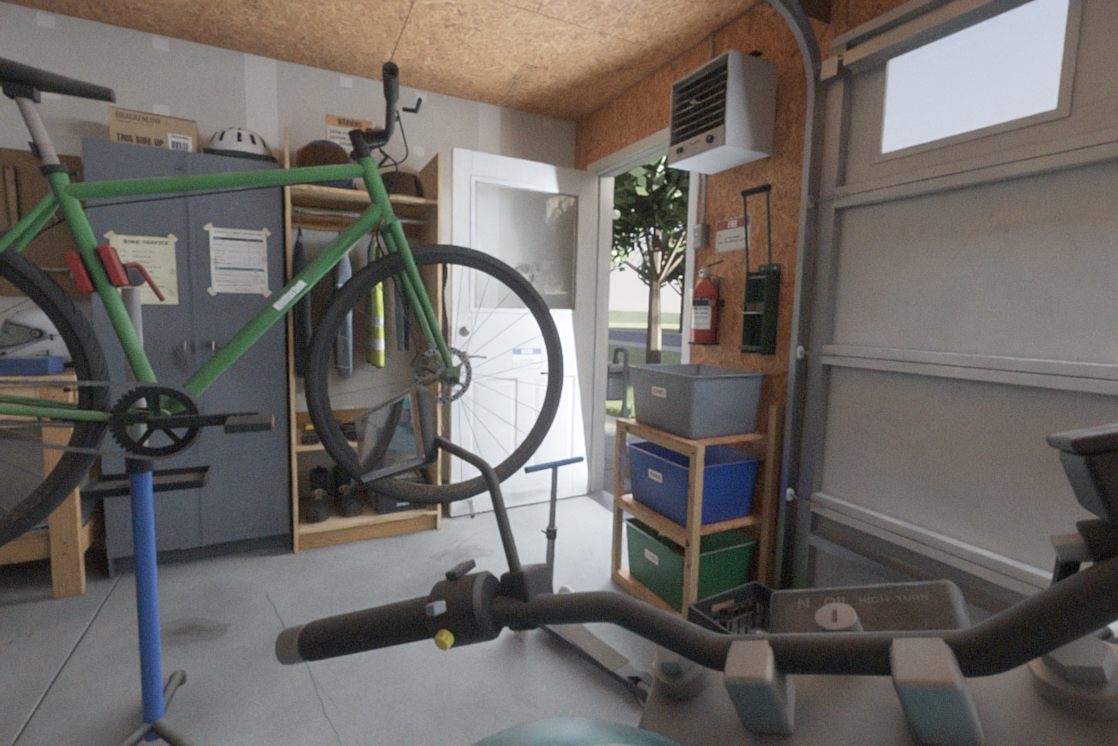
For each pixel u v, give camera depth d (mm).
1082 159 1217
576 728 322
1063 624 244
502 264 1407
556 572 2402
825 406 1856
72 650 1792
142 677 1331
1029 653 251
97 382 1027
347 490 2788
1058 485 1300
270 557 2478
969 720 252
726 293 2291
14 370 1961
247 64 2624
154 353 2231
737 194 2222
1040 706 262
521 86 2924
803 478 1906
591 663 1721
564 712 1561
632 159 2936
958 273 1485
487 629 381
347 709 1552
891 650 281
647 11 2172
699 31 2315
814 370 1853
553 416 1522
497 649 1844
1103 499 236
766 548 2056
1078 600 242
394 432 491
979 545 1454
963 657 264
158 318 2226
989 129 1406
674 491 1997
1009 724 260
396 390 3109
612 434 5167
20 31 2252
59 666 1705
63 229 2358
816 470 1869
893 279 1646
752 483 2078
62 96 2332
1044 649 249
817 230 1833
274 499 2494
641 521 2339
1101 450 237
